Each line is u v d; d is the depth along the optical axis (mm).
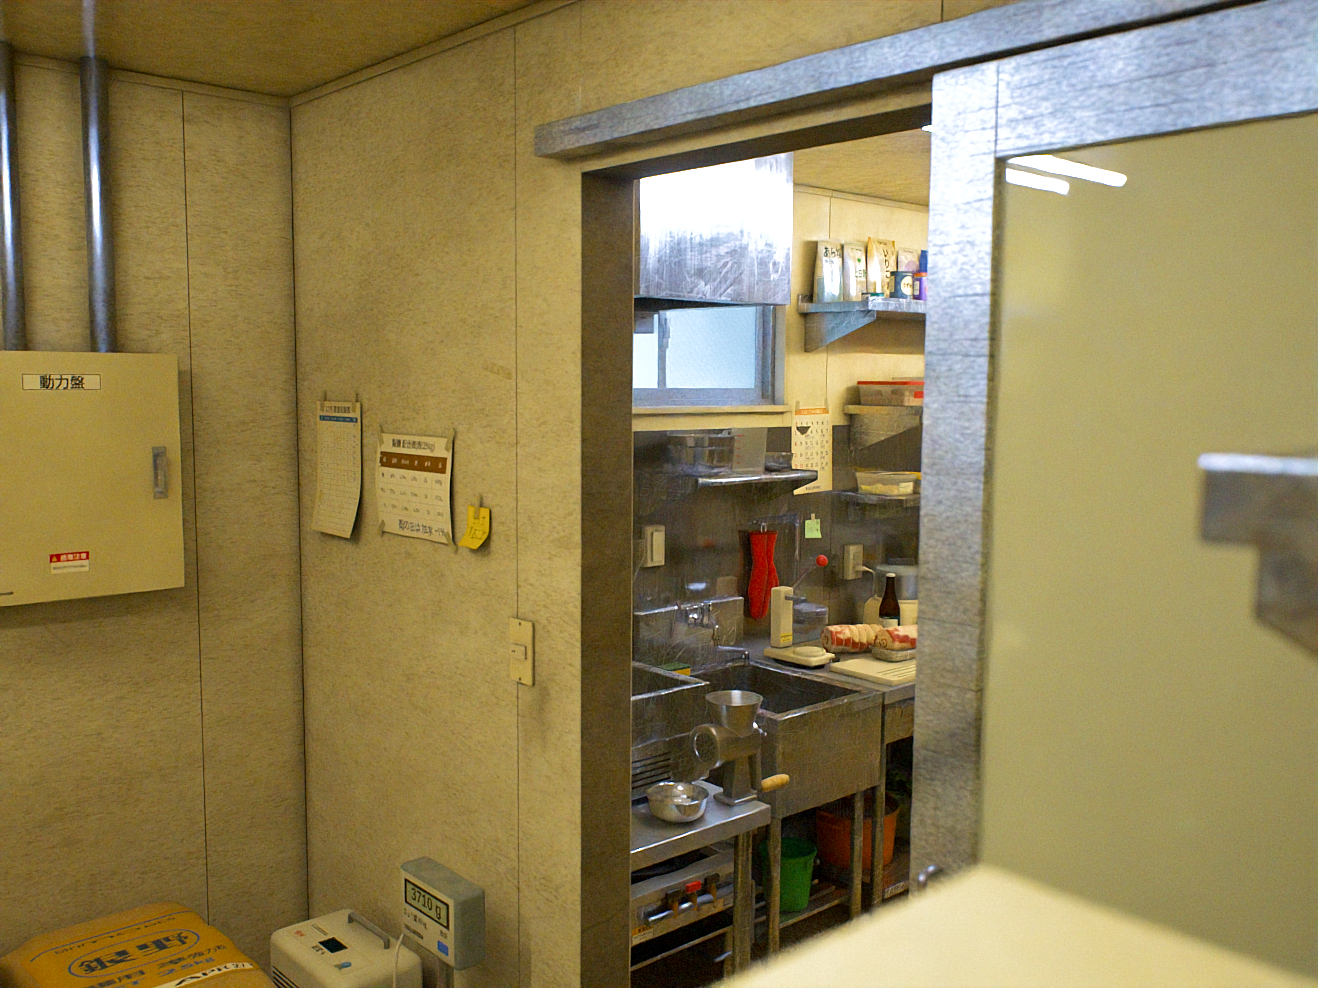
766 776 3266
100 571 2480
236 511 2804
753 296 3041
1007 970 302
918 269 4322
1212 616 1240
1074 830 1372
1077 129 1304
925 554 1487
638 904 3039
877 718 3516
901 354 4429
